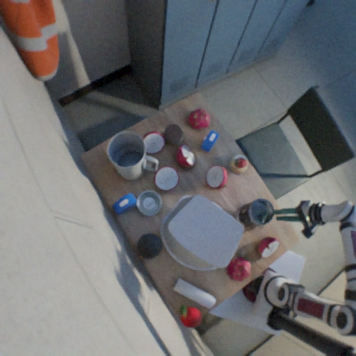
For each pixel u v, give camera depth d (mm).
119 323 279
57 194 363
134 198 922
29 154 323
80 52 1469
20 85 509
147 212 964
